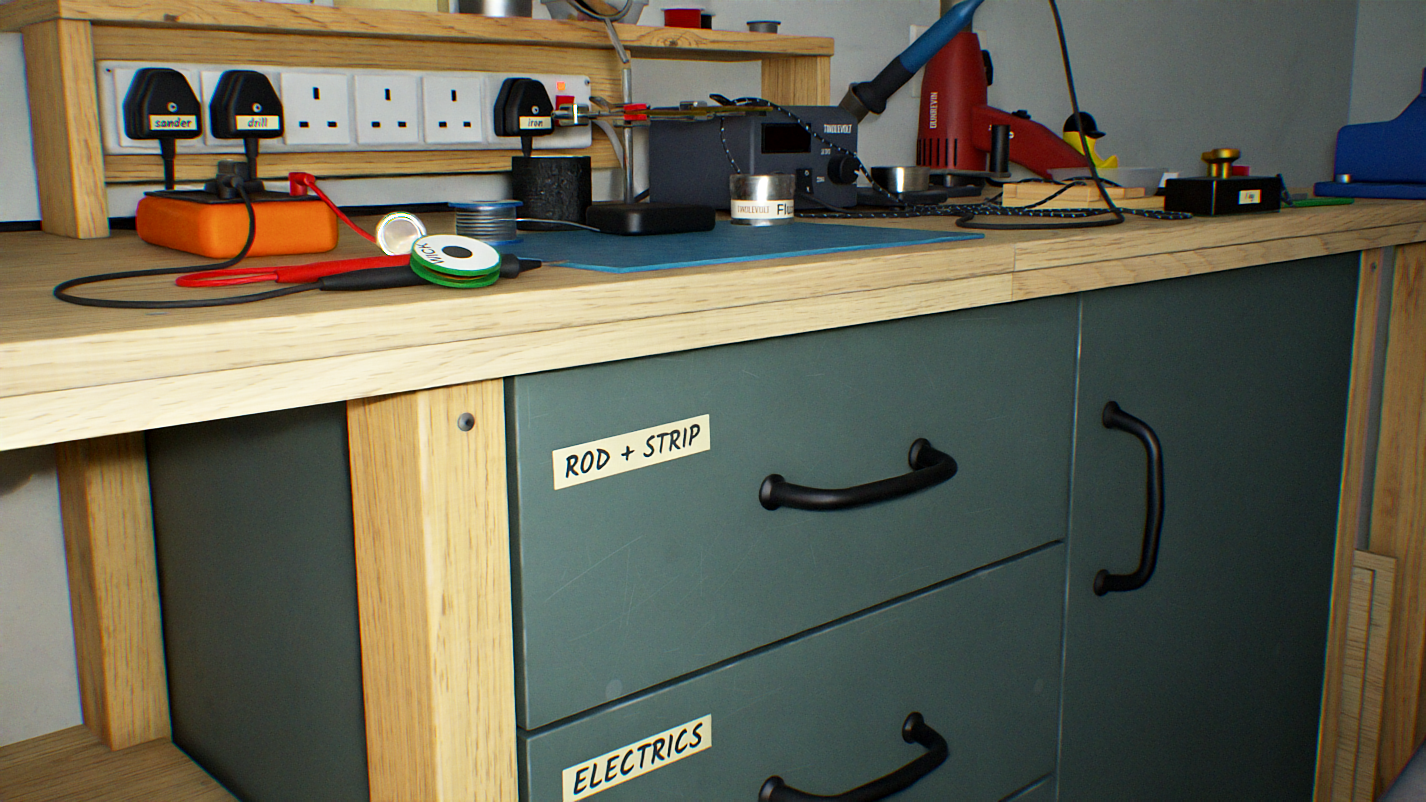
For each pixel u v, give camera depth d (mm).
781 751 779
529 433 625
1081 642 990
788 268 684
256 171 941
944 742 830
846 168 1097
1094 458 966
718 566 722
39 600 1031
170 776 954
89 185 875
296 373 512
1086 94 1892
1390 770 1536
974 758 916
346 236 891
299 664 833
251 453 844
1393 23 2400
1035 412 907
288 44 994
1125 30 1937
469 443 604
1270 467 1165
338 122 993
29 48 899
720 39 1217
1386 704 1529
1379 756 1543
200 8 902
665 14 1234
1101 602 1002
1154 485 948
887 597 826
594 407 649
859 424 785
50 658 1043
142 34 924
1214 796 1182
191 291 584
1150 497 951
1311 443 1215
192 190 820
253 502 852
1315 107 2382
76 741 1009
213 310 521
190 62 948
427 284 603
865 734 830
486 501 614
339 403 744
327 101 985
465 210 780
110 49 911
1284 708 1258
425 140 1046
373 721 659
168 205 775
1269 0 2213
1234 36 2152
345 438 744
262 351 501
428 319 546
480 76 1076
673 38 1180
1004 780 946
